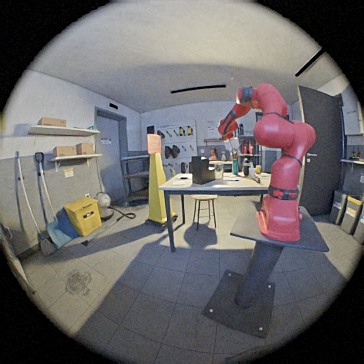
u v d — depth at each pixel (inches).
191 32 28.62
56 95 36.40
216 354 8.66
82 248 40.88
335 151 37.98
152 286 28.49
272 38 22.69
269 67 43.75
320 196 46.56
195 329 15.45
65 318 10.31
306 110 39.45
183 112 116.08
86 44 22.36
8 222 17.39
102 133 87.35
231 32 26.22
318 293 12.59
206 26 24.81
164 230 60.73
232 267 33.89
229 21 20.48
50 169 42.04
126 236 54.53
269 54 33.49
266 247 14.73
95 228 57.81
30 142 29.10
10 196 20.13
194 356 8.78
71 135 53.10
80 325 10.66
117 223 66.89
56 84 33.63
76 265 30.57
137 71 53.61
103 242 47.85
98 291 23.10
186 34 29.81
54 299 13.78
